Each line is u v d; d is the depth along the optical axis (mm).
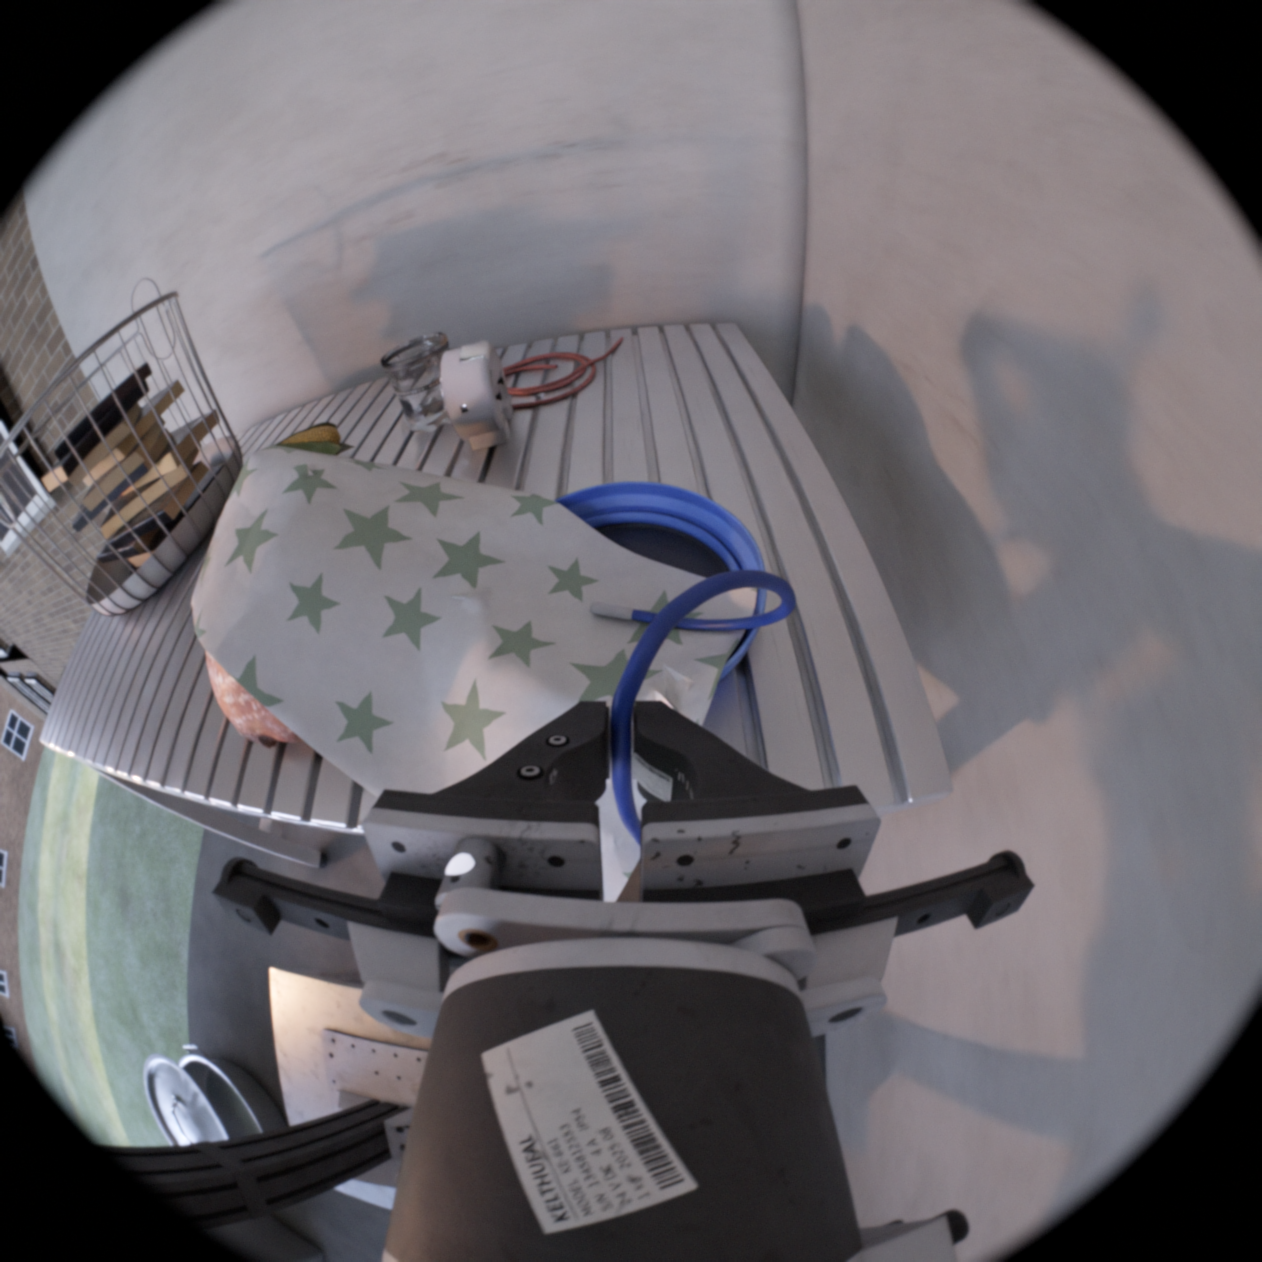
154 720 294
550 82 346
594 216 549
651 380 503
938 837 407
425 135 393
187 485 414
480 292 645
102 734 293
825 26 183
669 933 53
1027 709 281
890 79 178
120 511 367
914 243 305
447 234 549
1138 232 68
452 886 59
